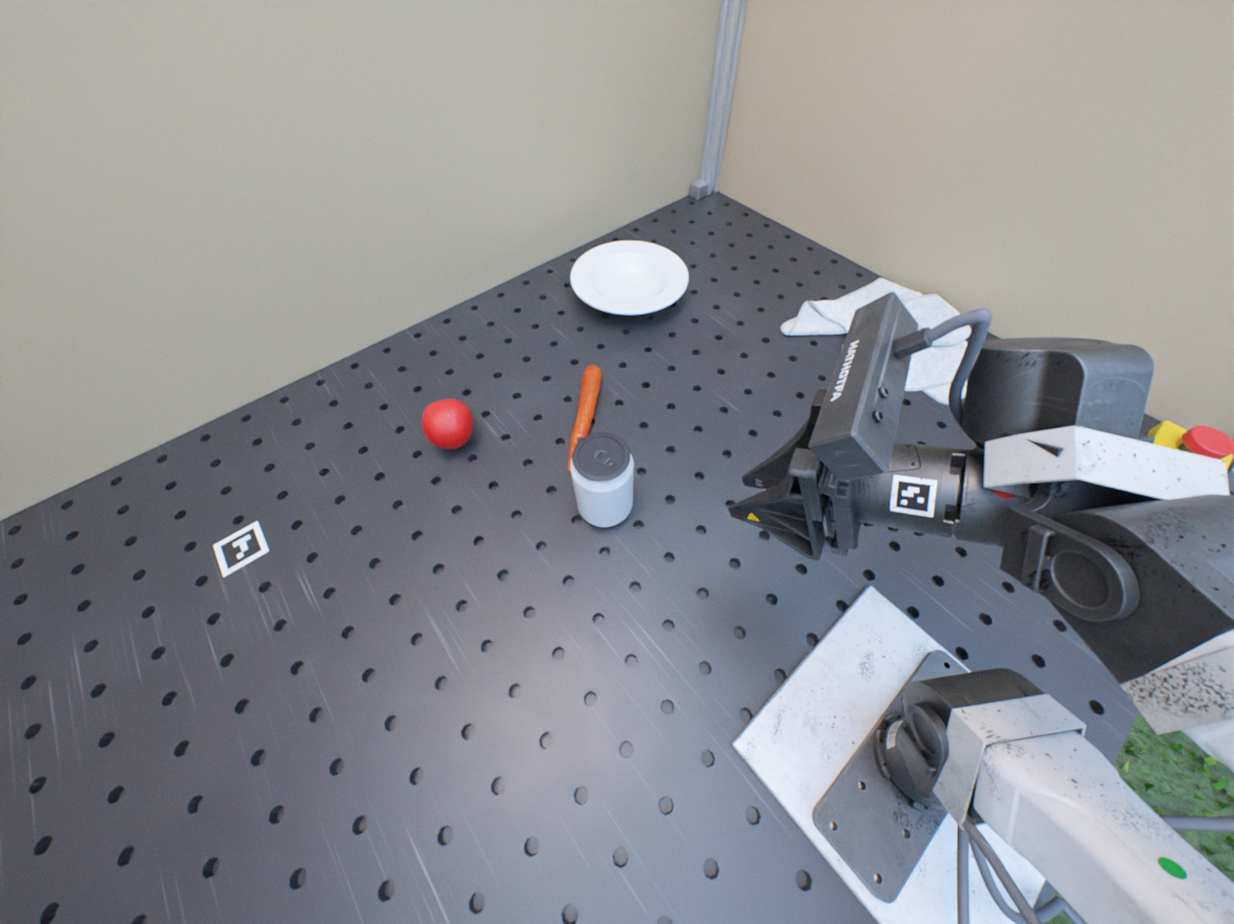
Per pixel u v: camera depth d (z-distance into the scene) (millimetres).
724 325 741
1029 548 218
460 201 669
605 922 353
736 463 590
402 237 647
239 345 598
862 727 416
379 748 417
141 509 557
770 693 441
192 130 453
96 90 401
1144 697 188
